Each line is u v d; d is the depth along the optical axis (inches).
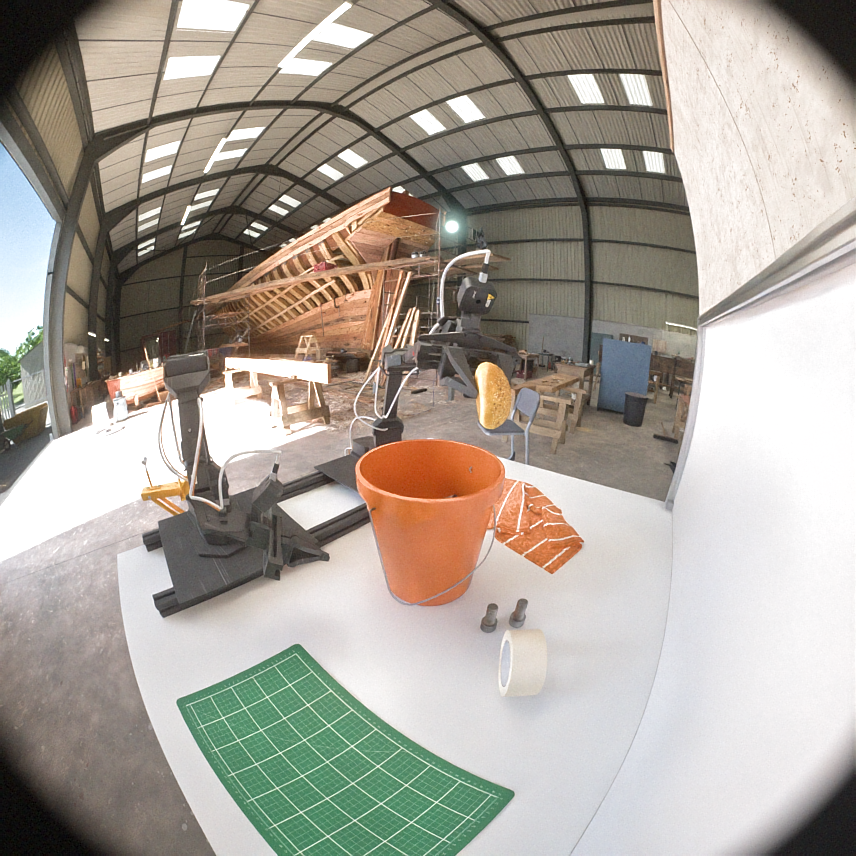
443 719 12.12
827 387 3.31
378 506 18.14
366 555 27.49
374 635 18.58
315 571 24.57
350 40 96.49
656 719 7.30
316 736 9.77
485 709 12.72
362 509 32.91
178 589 16.33
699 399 28.67
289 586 22.22
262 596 20.43
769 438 8.62
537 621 19.68
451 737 10.80
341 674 14.89
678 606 15.48
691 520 21.44
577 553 27.25
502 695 12.75
